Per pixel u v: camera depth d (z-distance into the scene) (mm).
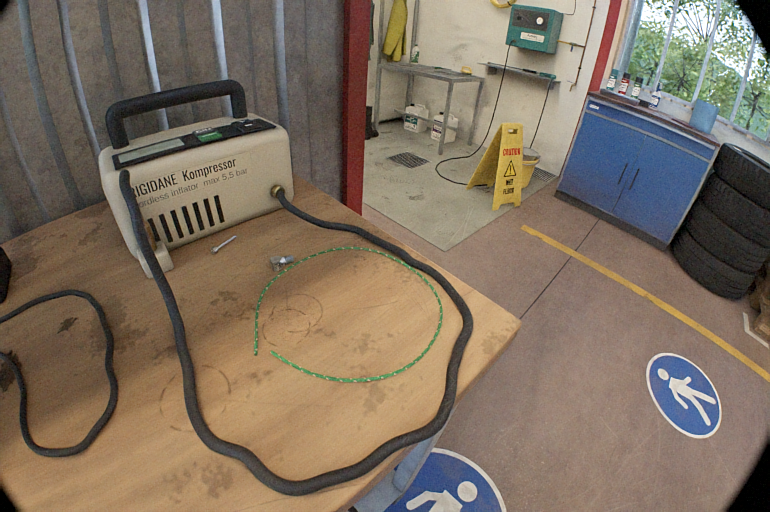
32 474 152
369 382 262
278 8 533
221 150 359
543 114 2868
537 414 1108
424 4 3259
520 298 1614
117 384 231
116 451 190
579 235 2147
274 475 190
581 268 1842
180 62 467
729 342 1338
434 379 267
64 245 376
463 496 880
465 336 294
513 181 2305
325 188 869
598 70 2325
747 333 1379
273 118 663
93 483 165
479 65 3138
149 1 380
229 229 427
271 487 185
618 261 1923
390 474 774
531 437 1036
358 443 221
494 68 2976
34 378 218
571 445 1000
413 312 328
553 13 2187
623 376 1227
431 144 3434
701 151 1587
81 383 227
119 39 392
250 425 224
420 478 928
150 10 389
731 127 1665
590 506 815
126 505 161
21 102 316
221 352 274
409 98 3845
